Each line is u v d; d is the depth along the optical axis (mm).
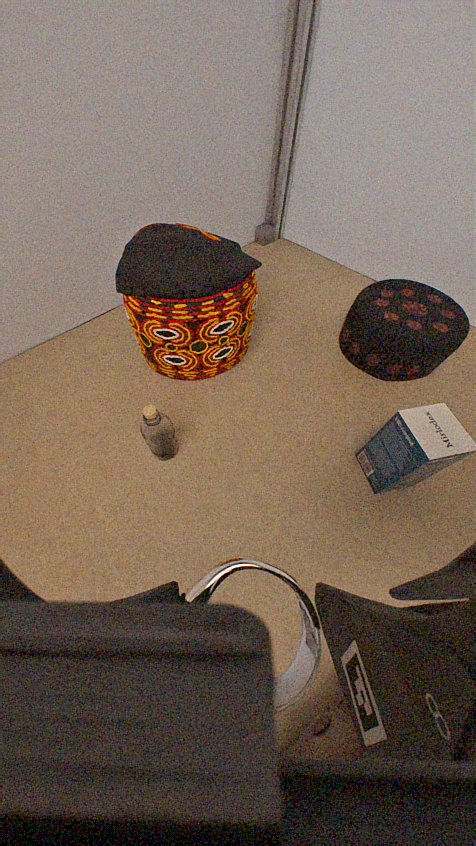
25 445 382
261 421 414
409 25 394
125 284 352
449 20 369
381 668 70
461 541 329
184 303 342
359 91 469
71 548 313
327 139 541
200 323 360
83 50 321
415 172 480
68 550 312
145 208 477
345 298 593
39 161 351
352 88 473
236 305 371
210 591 110
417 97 428
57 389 437
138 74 367
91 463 370
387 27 409
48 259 422
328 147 547
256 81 479
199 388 446
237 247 382
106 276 502
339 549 320
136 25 338
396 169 495
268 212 681
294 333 526
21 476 358
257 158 575
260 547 319
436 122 429
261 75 479
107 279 507
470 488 365
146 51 359
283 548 319
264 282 618
